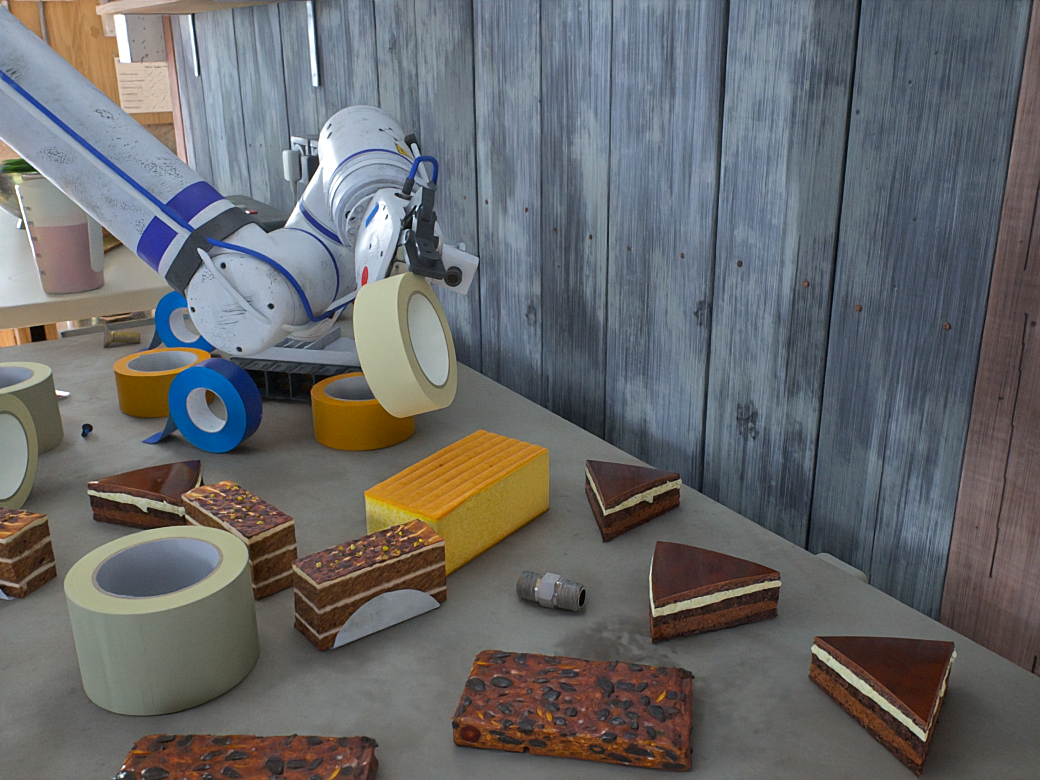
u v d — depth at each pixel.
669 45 0.963
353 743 0.565
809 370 0.887
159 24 2.646
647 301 1.069
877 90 0.770
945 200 0.737
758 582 0.697
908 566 0.832
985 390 0.732
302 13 1.779
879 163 0.781
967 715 0.609
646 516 0.856
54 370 1.279
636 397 1.119
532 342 1.297
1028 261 0.685
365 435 1.009
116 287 1.546
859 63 0.780
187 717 0.616
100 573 0.644
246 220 0.931
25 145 0.903
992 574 0.757
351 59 1.626
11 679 0.654
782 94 0.854
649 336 1.077
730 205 0.934
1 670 0.664
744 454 0.983
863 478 0.856
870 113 0.780
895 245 0.783
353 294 1.015
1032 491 0.715
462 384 1.210
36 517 0.759
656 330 1.065
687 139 0.966
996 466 0.736
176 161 0.928
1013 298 0.699
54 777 0.566
